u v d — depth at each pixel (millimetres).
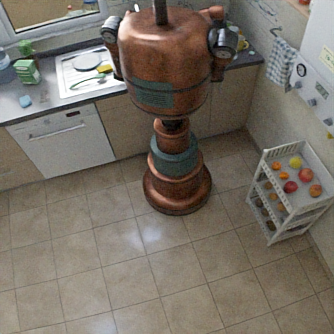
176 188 2070
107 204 2439
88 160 2435
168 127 1702
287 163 1857
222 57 1237
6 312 1976
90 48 2168
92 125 2113
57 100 1872
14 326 1919
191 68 1202
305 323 1844
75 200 2474
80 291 2056
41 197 2506
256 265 2097
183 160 1862
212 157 2639
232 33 1177
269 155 1837
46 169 2371
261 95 2239
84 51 2153
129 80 1322
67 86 1948
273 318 1883
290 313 1891
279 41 1615
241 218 2307
